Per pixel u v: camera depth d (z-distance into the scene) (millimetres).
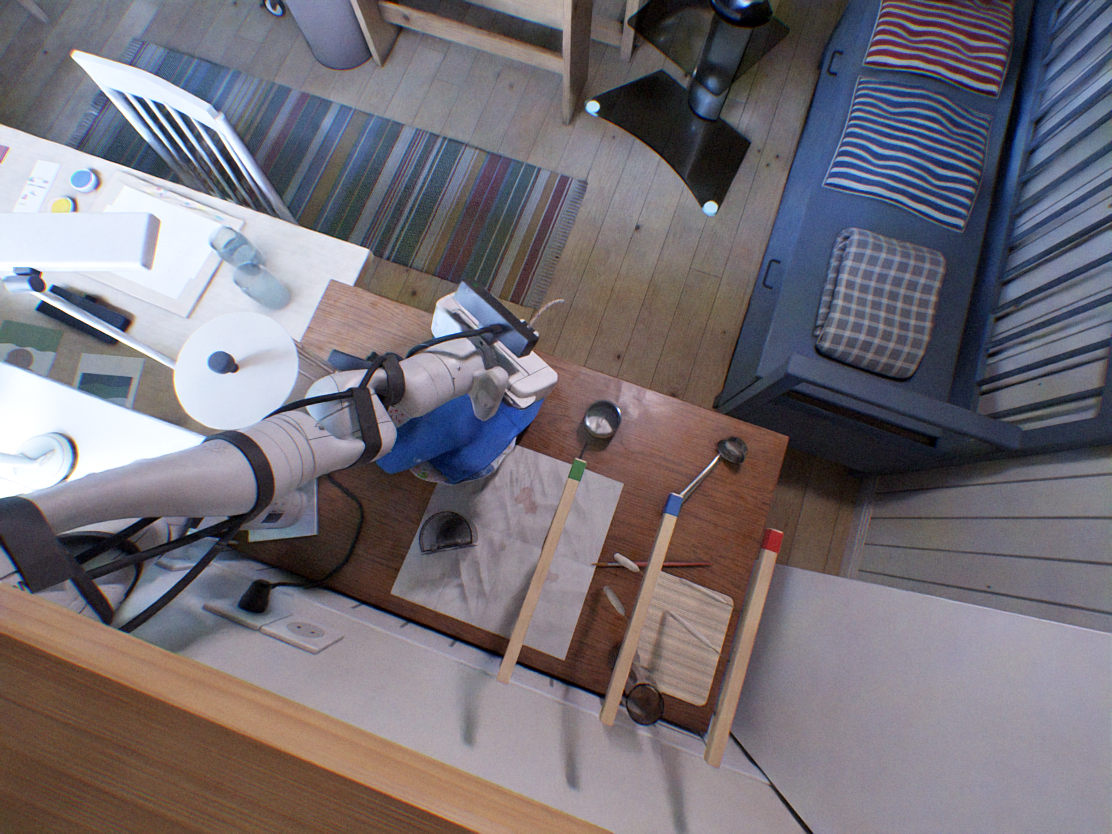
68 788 116
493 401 614
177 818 115
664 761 695
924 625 561
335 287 1004
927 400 1153
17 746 118
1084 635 400
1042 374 1226
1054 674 411
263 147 2069
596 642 873
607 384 964
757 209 2018
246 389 603
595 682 860
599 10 2211
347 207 2015
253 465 385
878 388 1158
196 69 2145
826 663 709
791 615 846
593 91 2128
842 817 580
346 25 1988
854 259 1347
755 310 1712
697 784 660
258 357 611
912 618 582
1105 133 1294
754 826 601
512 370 640
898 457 1455
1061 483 1082
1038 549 1081
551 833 121
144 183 1176
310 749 119
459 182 2037
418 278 1960
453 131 2090
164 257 1138
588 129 2092
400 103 2117
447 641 865
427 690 643
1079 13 1554
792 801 677
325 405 494
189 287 1123
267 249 1152
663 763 687
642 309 1934
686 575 894
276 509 815
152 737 118
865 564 1640
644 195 2031
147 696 120
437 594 887
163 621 570
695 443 941
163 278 1128
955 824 448
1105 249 1176
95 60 1113
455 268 1962
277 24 2198
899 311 1332
